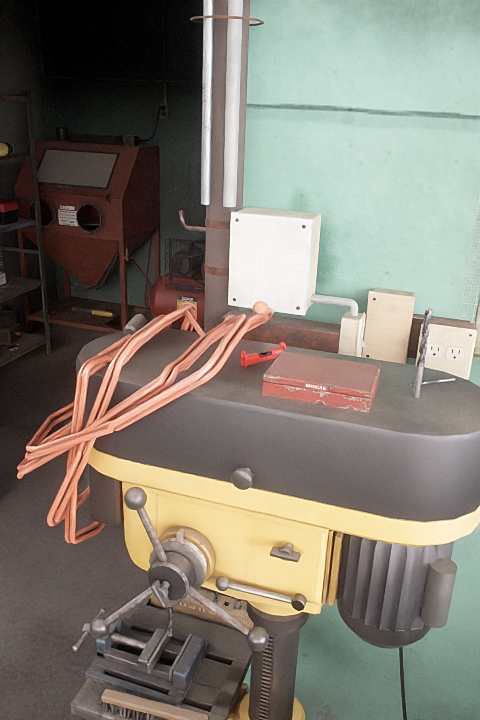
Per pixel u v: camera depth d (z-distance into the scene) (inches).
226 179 48.88
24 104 186.44
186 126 182.99
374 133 49.46
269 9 48.87
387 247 52.05
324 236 53.39
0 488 124.07
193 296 180.05
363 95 48.80
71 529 42.28
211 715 47.25
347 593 40.03
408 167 49.51
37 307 207.18
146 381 37.04
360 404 34.33
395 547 37.01
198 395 35.88
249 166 53.42
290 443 34.86
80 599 97.73
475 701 64.33
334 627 66.86
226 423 35.74
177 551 40.01
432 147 48.49
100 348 41.53
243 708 49.25
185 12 172.58
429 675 65.06
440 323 50.26
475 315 51.65
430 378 39.02
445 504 34.05
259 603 42.27
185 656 49.59
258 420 35.01
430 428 32.96
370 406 34.43
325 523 35.88
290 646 44.93
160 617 55.94
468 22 45.05
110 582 101.37
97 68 185.59
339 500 35.09
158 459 38.11
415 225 50.78
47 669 85.68
